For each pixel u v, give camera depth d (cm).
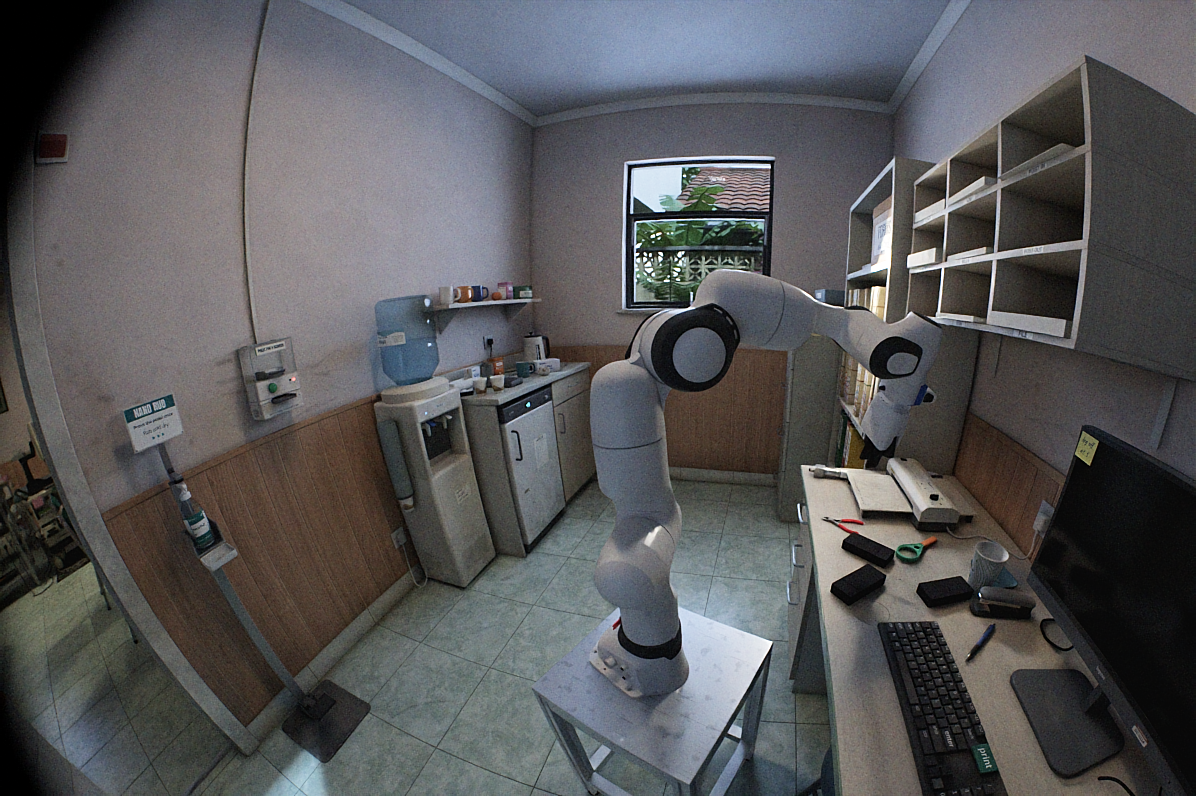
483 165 174.9
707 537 228.7
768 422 275.7
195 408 58.3
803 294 56.4
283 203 73.6
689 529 236.0
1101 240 35.1
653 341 47.5
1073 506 53.0
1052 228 55.2
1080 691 46.4
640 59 149.4
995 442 108.9
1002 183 53.4
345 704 94.5
